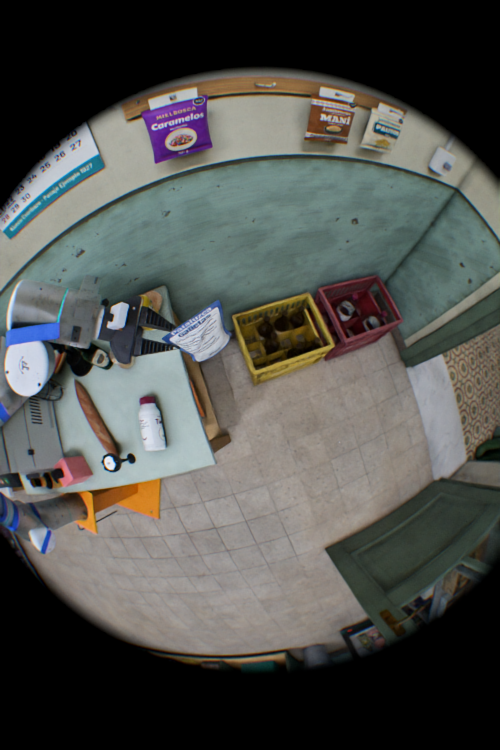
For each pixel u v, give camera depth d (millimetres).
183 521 1278
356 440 1416
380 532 1123
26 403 489
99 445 649
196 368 1282
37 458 461
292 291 1196
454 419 1449
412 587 484
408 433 1427
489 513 553
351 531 1280
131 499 1277
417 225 786
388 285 1397
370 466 1381
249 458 1384
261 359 1378
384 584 623
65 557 1051
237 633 996
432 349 1182
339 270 1107
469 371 1538
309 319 1357
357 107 213
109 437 636
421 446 1407
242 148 350
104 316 302
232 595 1137
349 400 1467
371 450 1403
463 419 1449
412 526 982
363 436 1422
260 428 1422
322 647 862
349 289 1305
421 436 1422
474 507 711
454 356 1559
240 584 1169
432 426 1437
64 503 577
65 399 674
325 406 1457
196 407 692
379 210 674
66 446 637
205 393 1256
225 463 1374
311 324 1351
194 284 860
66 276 485
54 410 662
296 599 1132
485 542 564
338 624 1018
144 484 1308
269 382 1479
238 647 919
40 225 267
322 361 1514
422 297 1118
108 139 182
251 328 1412
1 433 321
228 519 1295
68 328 286
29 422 480
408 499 1322
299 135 328
